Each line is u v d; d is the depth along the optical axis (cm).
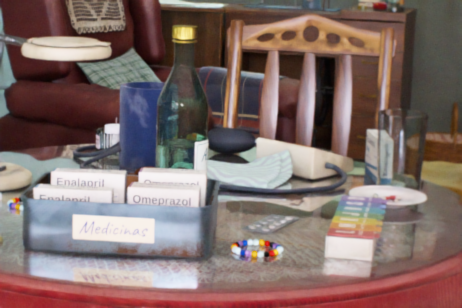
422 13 579.0
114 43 425.5
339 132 266.1
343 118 265.7
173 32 158.7
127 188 158.0
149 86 200.7
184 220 141.1
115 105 369.4
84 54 168.6
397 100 540.2
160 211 141.3
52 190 144.2
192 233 141.3
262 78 416.3
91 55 169.2
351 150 551.1
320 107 573.4
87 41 172.5
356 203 160.6
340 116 265.9
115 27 426.5
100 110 370.6
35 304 133.2
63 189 144.1
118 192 154.0
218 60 562.7
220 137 207.2
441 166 399.2
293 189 179.0
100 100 372.8
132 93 192.5
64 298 132.7
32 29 393.1
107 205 141.7
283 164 191.3
